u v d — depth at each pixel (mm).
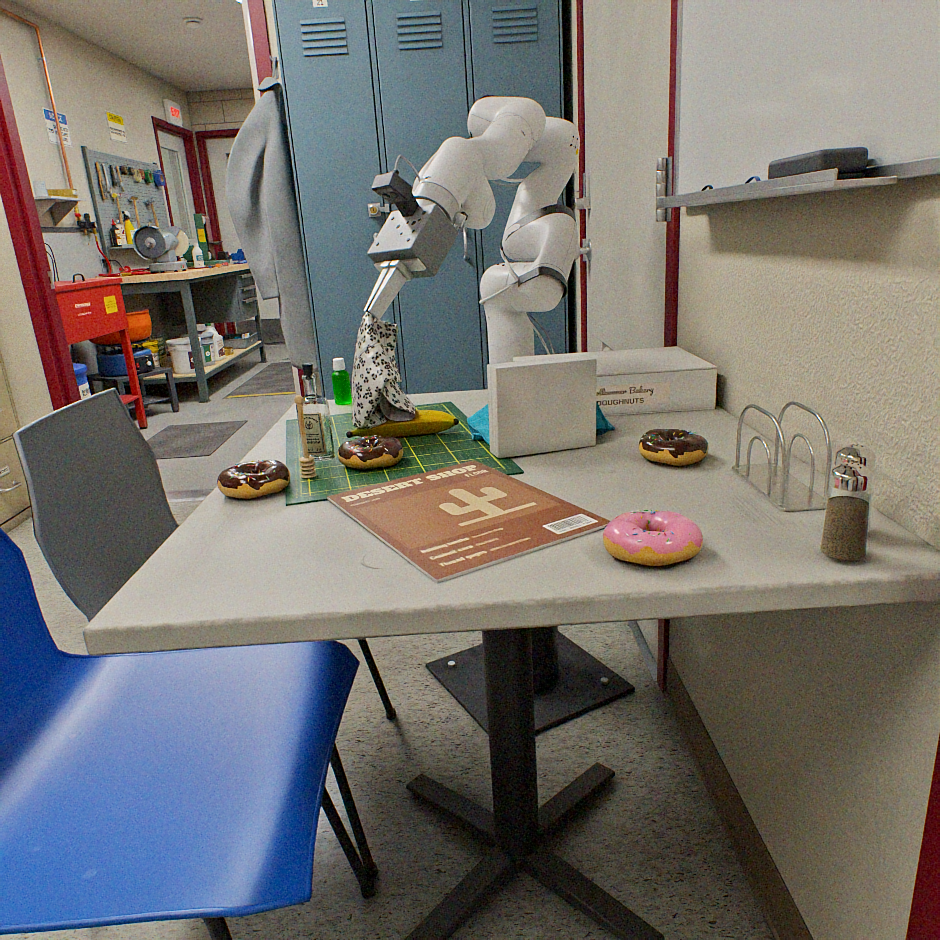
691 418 1141
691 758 1476
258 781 841
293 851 738
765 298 1005
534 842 1220
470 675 1779
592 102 2096
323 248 2528
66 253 4813
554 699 1668
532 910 1170
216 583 687
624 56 1694
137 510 1394
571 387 995
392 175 1047
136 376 4471
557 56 2356
